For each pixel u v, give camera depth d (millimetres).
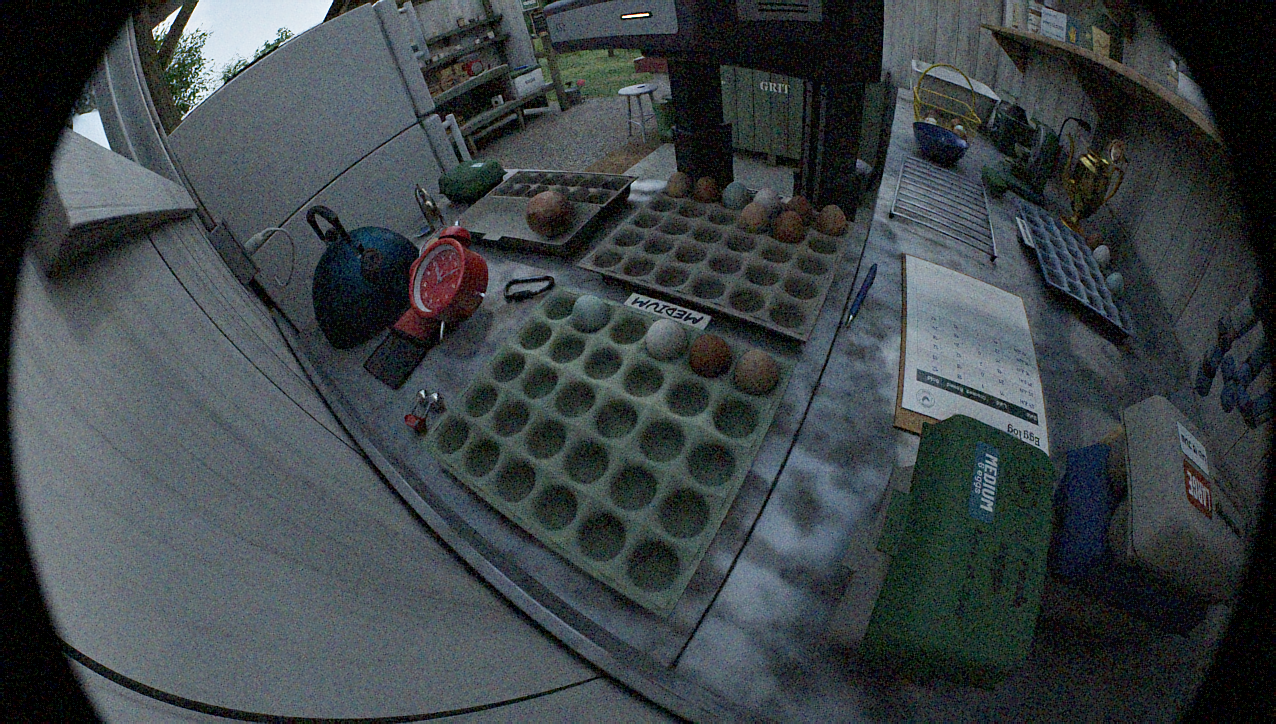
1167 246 188
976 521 151
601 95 4282
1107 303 324
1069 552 137
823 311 432
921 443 215
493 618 179
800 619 262
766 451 349
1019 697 156
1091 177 347
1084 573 122
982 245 467
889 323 408
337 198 649
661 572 302
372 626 83
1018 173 556
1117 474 115
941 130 644
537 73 3593
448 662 97
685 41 285
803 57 387
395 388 470
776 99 1953
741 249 507
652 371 400
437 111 3454
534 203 547
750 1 261
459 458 363
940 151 604
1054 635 173
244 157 406
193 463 58
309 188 577
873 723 196
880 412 349
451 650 108
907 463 314
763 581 285
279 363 293
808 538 298
